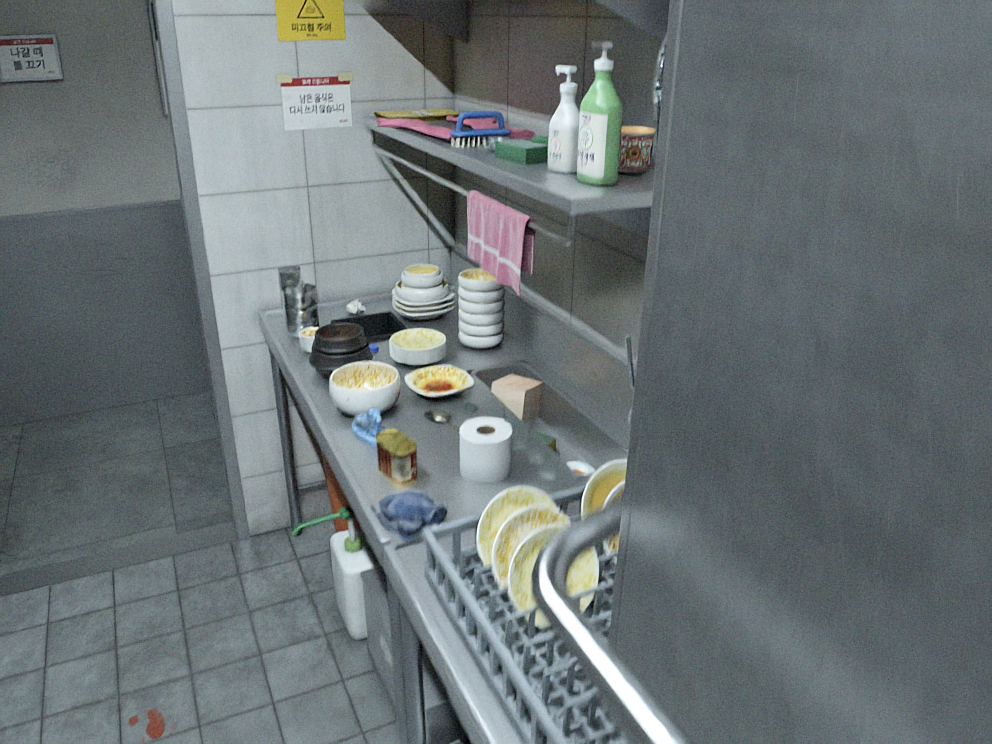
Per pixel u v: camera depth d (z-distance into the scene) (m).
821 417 0.358
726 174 0.387
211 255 2.347
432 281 2.398
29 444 3.355
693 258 0.422
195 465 3.223
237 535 2.766
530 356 2.206
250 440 2.645
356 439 1.769
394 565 1.342
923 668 0.327
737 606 0.439
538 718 0.943
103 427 3.504
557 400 2.009
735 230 0.388
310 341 2.179
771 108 0.352
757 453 0.402
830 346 0.346
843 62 0.312
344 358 2.012
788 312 0.365
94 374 3.597
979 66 0.261
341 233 2.500
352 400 1.816
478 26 2.230
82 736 1.992
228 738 2.003
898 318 0.310
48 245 3.299
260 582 2.567
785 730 0.418
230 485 2.676
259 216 2.365
